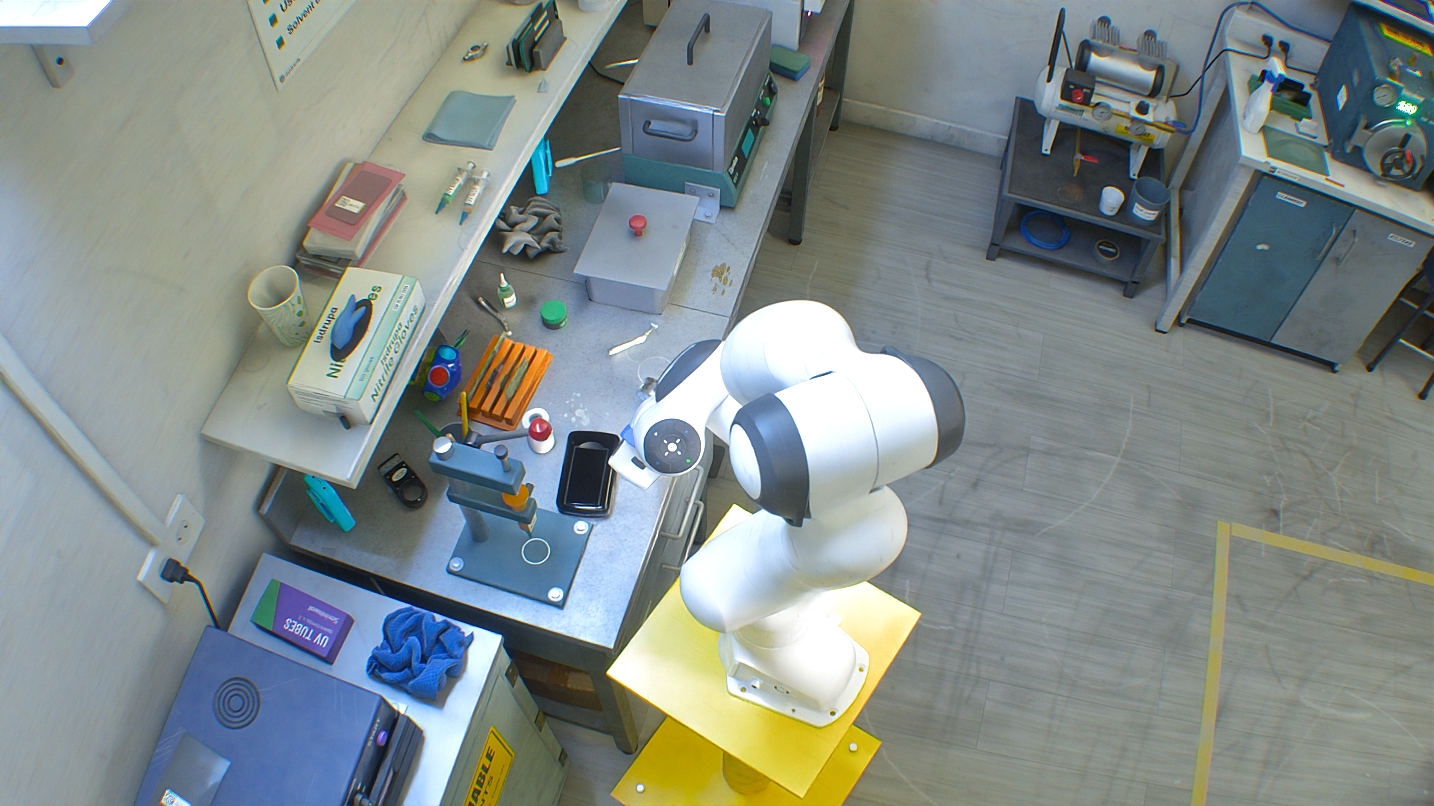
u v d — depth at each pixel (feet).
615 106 7.092
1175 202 10.087
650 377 5.641
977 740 7.608
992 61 9.913
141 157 3.474
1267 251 8.484
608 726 7.089
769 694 4.781
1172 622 8.129
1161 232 9.129
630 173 6.491
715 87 5.955
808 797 7.324
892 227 10.307
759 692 4.785
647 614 5.981
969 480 8.811
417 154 5.318
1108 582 8.323
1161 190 9.026
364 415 4.331
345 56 4.768
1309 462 8.989
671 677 4.844
